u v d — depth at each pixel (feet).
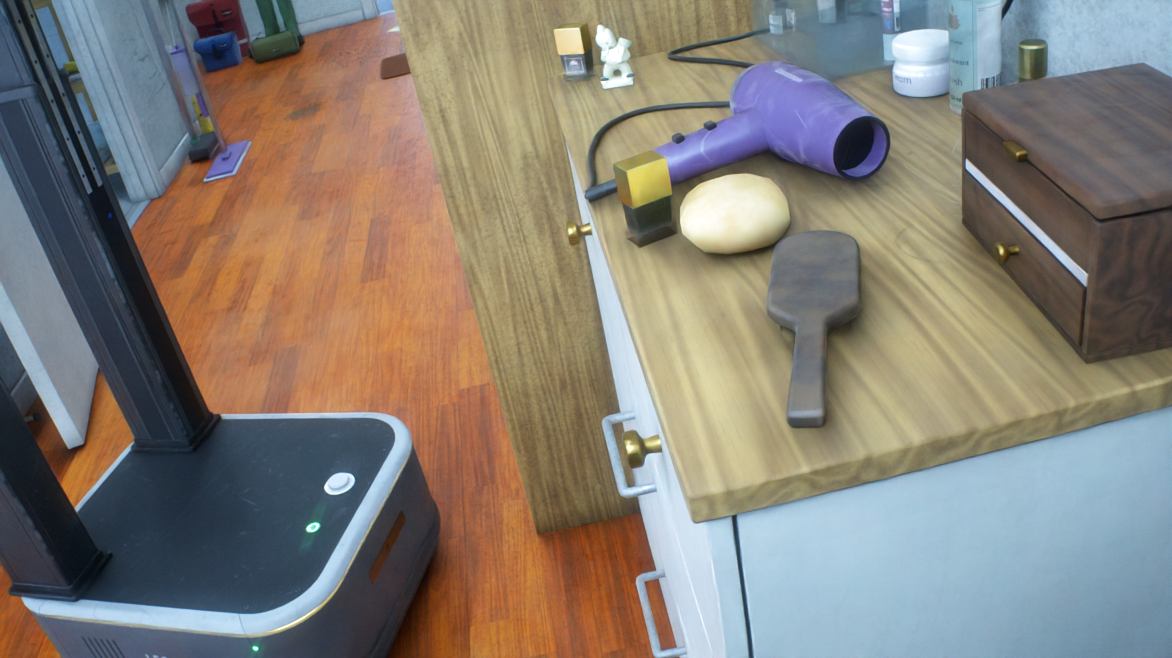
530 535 5.604
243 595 4.350
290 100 14.833
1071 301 1.858
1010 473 1.858
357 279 8.905
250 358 8.026
